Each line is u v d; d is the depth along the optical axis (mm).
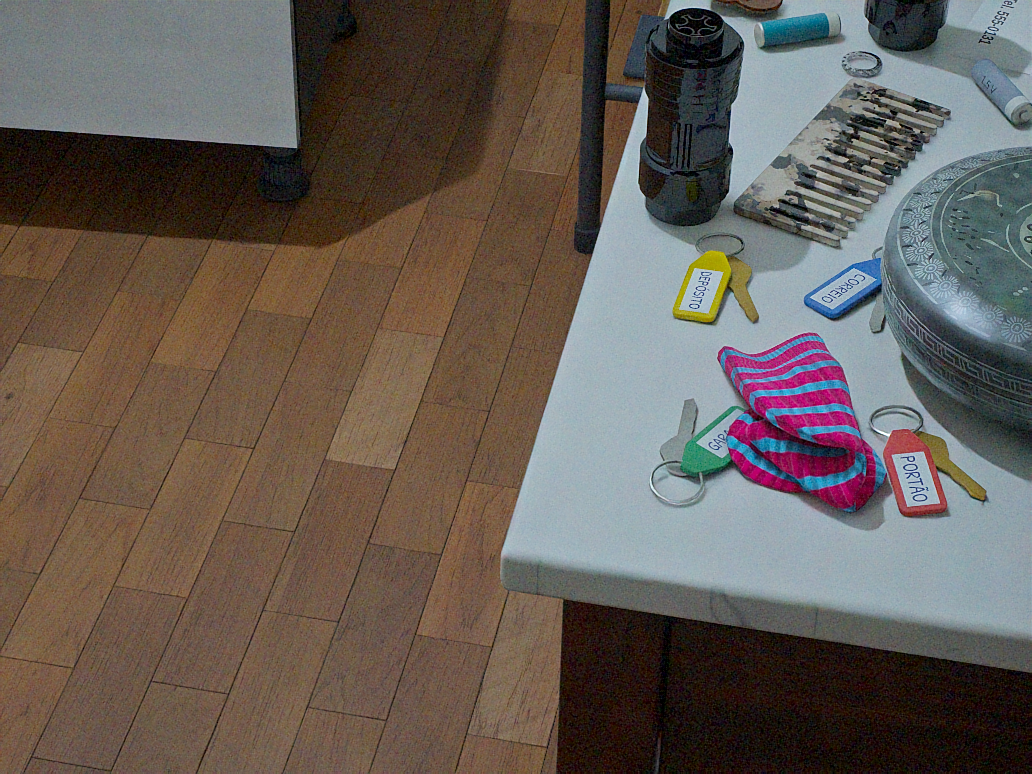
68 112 2453
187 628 2122
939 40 1387
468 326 2463
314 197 2636
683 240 1231
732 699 1131
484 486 2274
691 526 1065
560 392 1135
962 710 1105
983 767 1126
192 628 2122
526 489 1083
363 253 2557
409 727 2036
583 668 1115
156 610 2139
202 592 2157
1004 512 1075
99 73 2419
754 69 1360
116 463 2290
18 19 2387
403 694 2065
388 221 2603
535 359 2423
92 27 2384
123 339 2437
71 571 2175
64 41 2398
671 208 1227
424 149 2712
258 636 2116
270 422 2340
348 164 2686
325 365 2410
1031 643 1019
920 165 1288
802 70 1360
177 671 2082
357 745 2019
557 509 1072
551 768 2003
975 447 1110
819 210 1244
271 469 2287
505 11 2948
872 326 1174
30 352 2418
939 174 1168
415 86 2813
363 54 2866
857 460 1060
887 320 1139
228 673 2081
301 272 2529
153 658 2093
